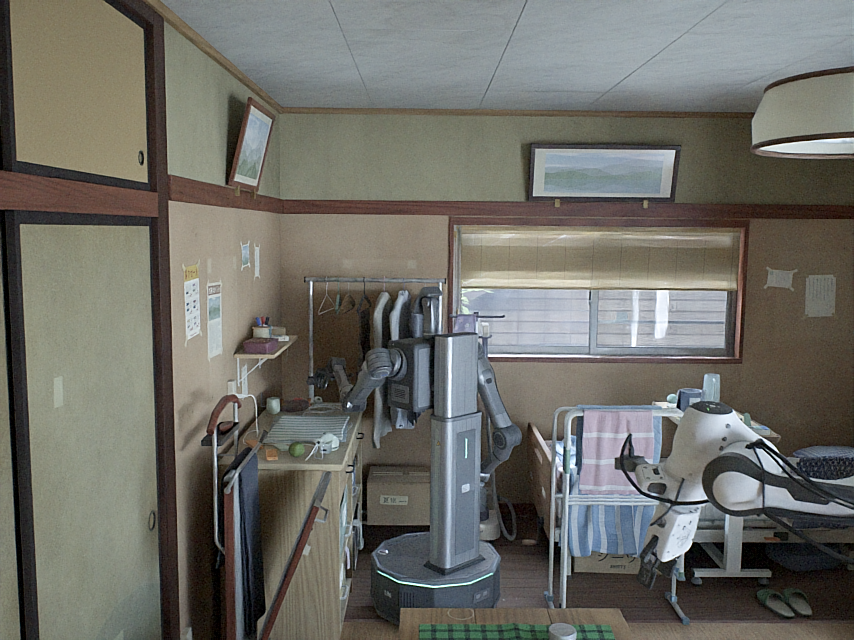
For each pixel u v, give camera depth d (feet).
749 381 15.817
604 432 11.493
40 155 5.828
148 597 8.214
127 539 7.616
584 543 12.774
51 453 6.040
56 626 6.142
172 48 8.734
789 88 5.107
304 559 10.523
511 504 15.121
